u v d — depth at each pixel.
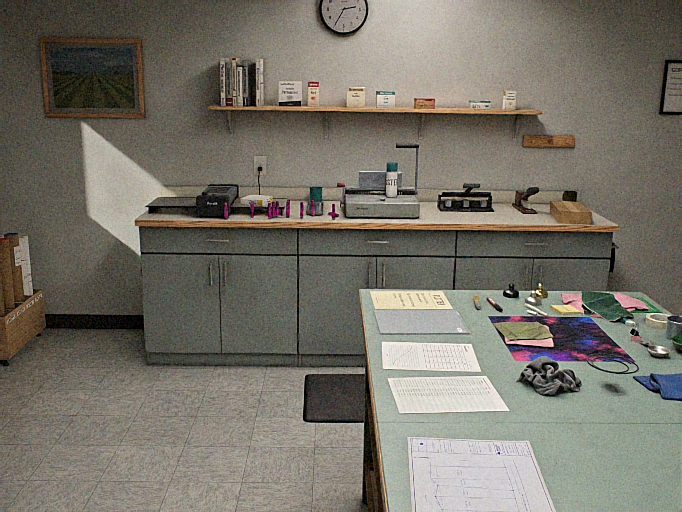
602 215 4.790
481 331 2.388
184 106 4.581
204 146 4.643
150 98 4.566
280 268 4.181
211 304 4.227
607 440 1.689
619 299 2.665
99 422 3.631
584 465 1.579
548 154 4.687
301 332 4.277
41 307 4.729
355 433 3.566
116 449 3.378
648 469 1.566
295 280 4.199
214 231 4.123
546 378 2.005
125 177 4.684
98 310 4.898
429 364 2.111
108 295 4.874
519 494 1.466
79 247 4.791
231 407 3.818
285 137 4.637
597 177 4.728
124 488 3.066
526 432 1.722
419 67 4.544
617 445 1.666
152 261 4.160
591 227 4.086
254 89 4.562
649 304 2.686
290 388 4.057
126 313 4.906
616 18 4.489
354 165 4.687
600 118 4.636
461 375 2.040
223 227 4.118
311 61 4.526
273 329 4.270
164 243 4.135
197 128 4.615
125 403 3.842
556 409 1.842
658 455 1.624
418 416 1.794
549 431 1.728
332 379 4.152
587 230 4.089
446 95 4.588
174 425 3.615
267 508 2.944
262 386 4.077
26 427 3.567
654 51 4.540
